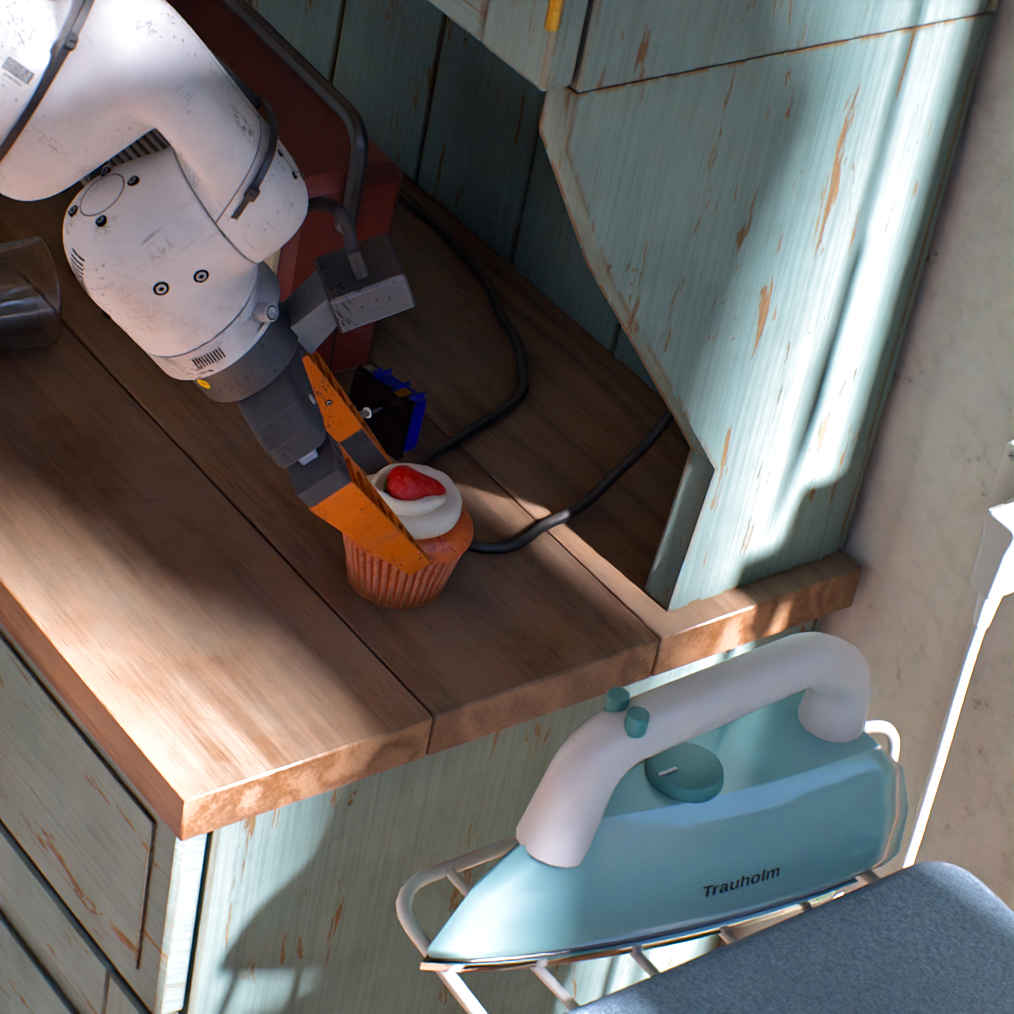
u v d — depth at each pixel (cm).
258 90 183.5
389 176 178.8
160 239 149.0
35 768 171.3
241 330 153.7
